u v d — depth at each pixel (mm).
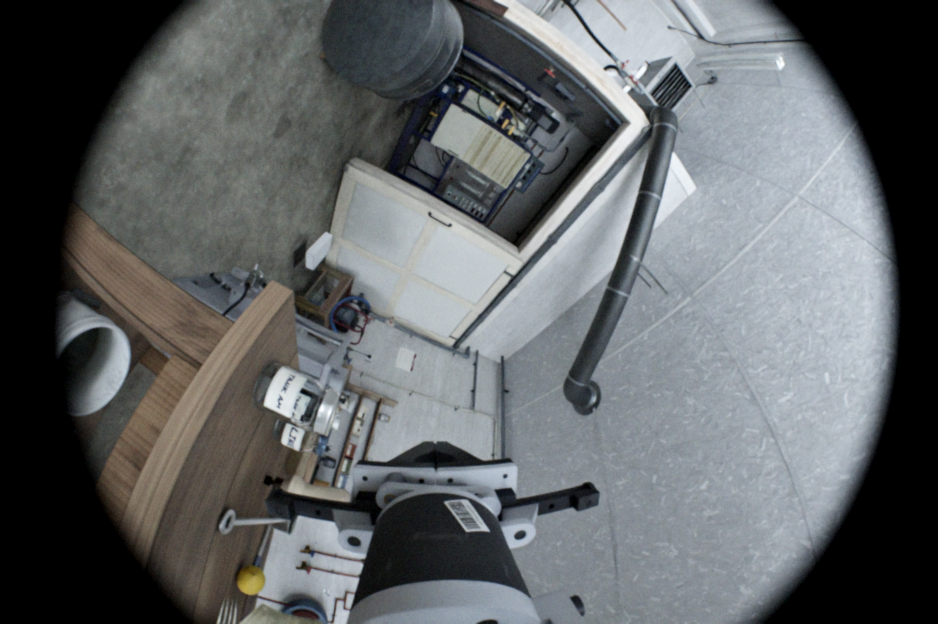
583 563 1171
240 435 183
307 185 1355
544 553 1478
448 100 2297
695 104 1752
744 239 1139
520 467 2324
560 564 1302
